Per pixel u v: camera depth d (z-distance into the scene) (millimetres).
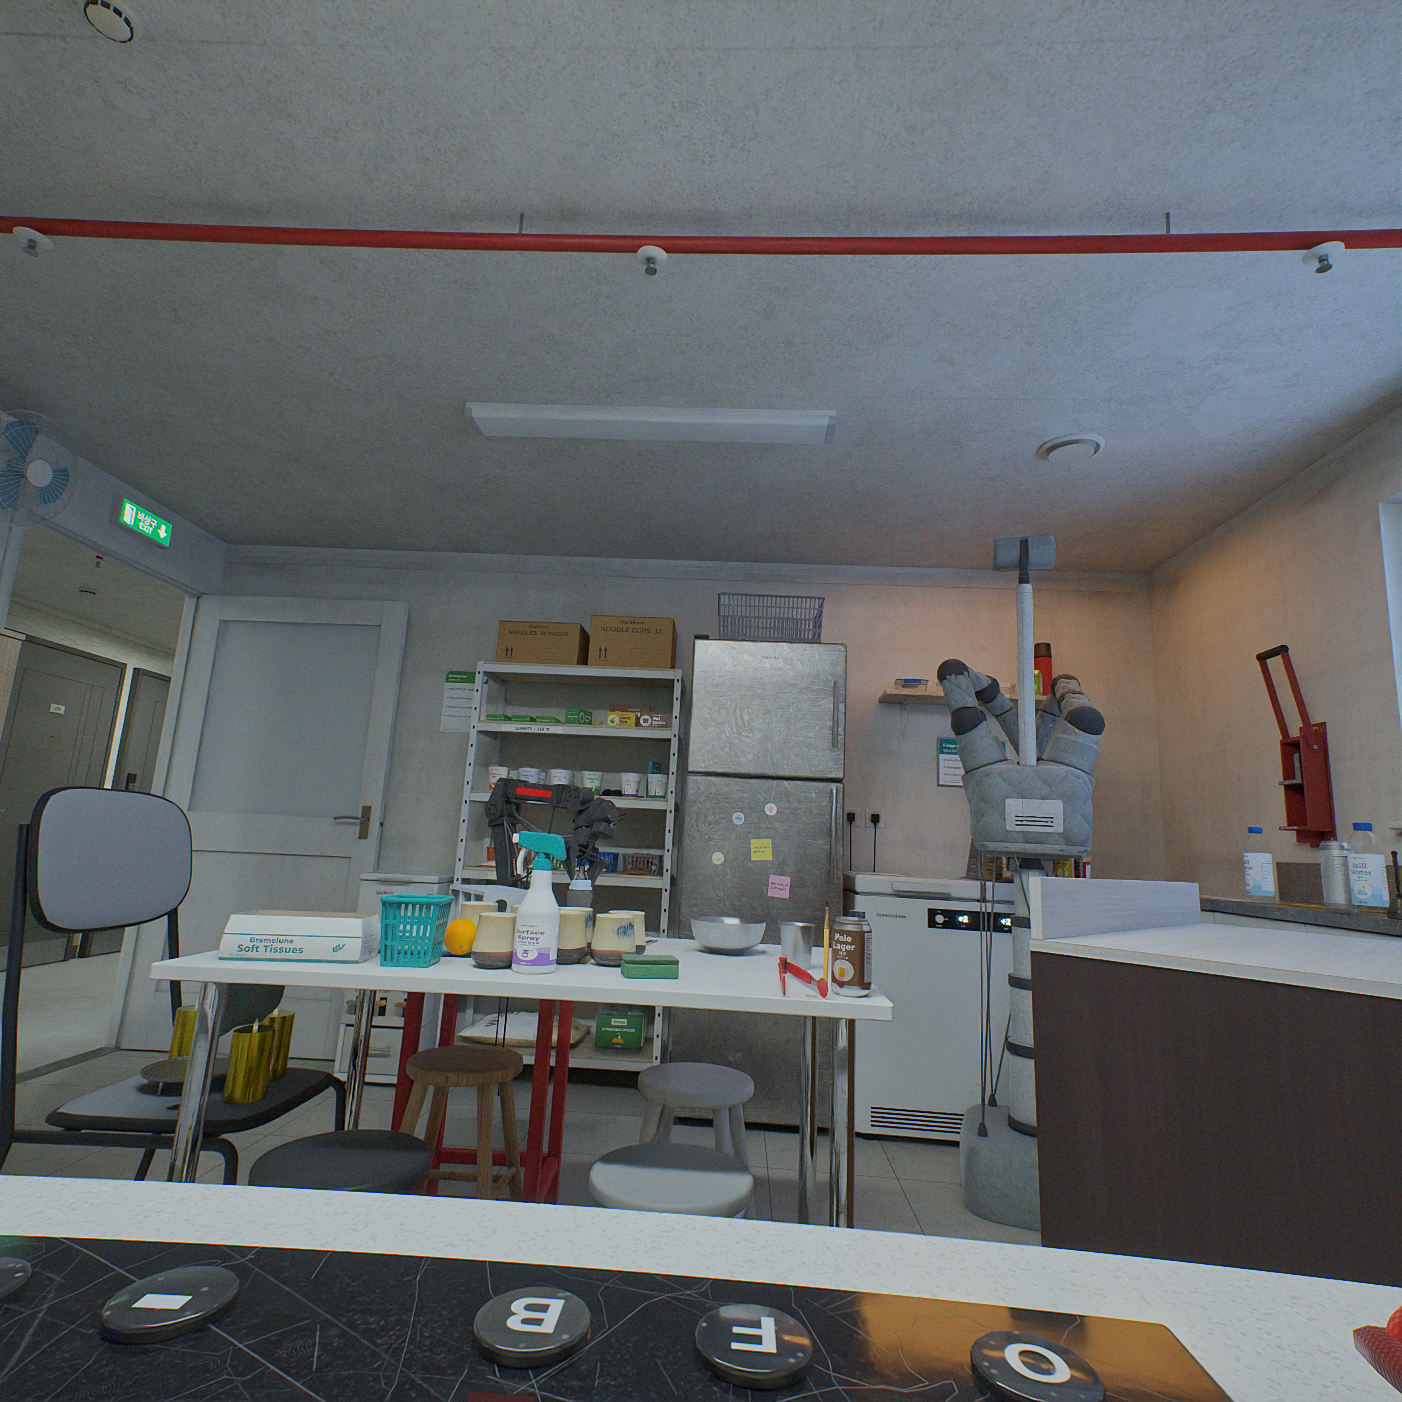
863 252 1817
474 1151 2245
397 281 2128
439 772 3907
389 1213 234
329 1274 190
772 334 2252
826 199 1790
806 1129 1873
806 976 1417
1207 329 2163
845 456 2911
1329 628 2720
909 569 3970
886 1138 2932
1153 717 3790
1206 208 1780
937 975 2961
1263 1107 913
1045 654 3729
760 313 2169
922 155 1672
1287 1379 184
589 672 3565
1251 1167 912
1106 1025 1023
